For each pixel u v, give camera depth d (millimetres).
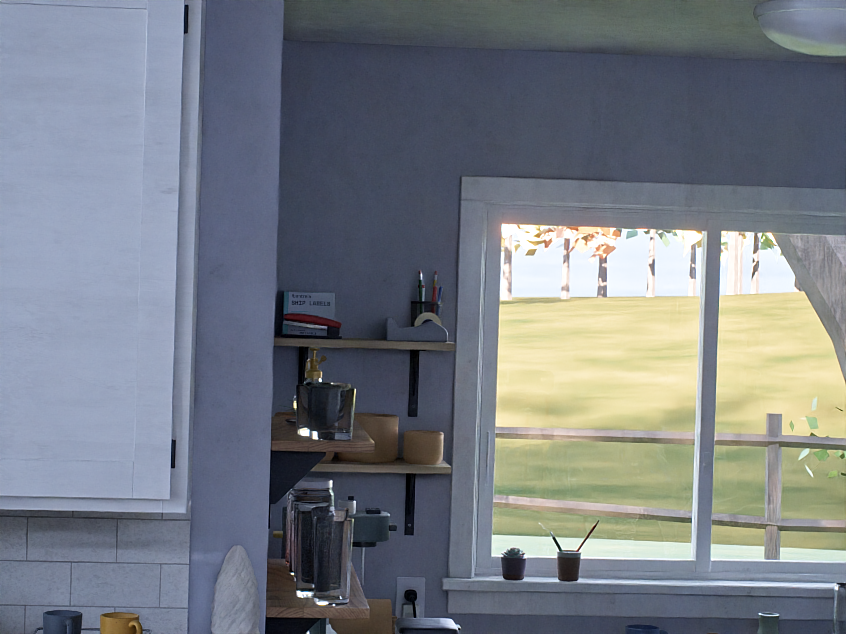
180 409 3276
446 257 5327
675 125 5371
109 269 3250
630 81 5359
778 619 5249
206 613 3597
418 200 5318
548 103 5342
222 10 3579
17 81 3232
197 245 3484
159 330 3250
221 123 3582
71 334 3247
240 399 3594
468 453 5324
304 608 3671
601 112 5354
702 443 5444
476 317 5319
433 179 5320
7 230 3235
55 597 3564
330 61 5292
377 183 5308
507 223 5389
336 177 5299
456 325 5317
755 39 4963
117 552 3572
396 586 5330
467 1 4463
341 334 5308
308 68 5288
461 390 5319
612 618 5382
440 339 5123
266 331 3596
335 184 5299
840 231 5497
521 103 5336
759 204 5375
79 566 3567
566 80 5344
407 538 5333
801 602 5409
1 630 3558
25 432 3244
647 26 4785
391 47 5305
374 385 5318
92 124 3243
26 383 3242
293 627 3749
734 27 4754
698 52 5265
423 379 5328
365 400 5317
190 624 3595
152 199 3245
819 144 5404
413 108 5312
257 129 3588
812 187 5405
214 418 3591
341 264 5305
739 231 5475
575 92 5347
